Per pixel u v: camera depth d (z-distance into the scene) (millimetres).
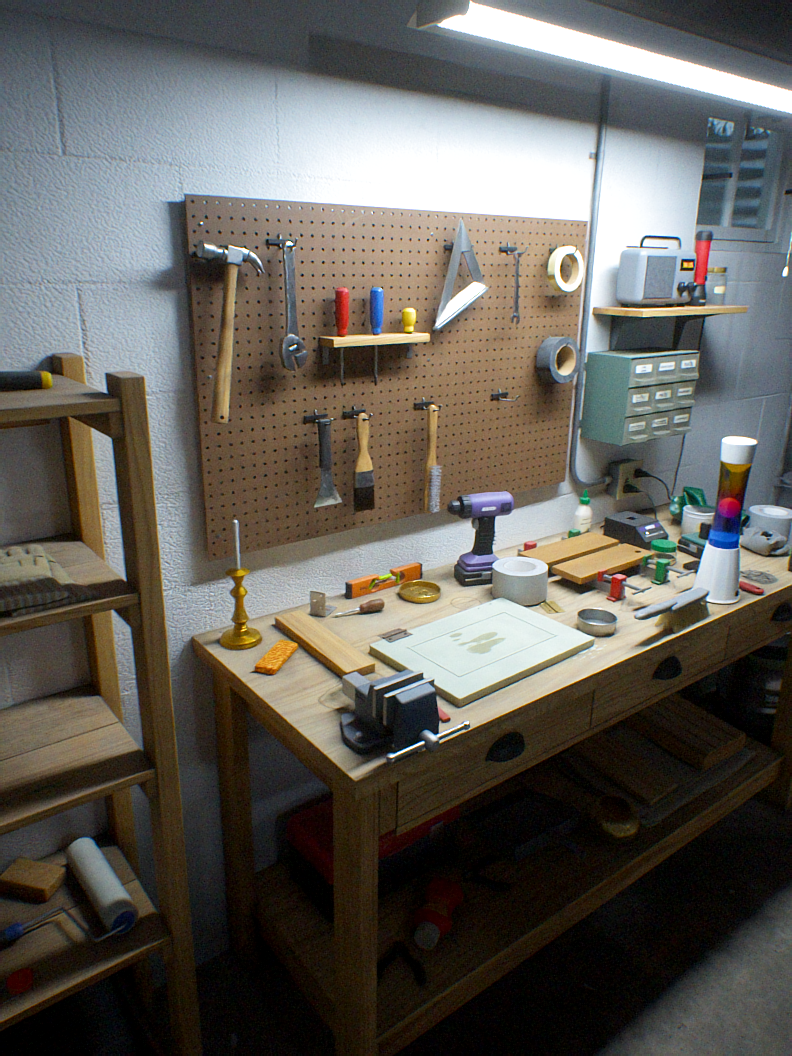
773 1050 1763
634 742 2512
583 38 1316
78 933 1429
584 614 1782
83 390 1175
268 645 1651
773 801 2562
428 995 1657
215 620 1718
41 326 1350
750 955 2006
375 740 1304
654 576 2010
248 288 1533
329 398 1715
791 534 2255
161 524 1582
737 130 2561
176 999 1491
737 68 1578
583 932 2067
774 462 3088
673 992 1900
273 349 1601
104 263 1384
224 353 1481
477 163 1822
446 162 1769
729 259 2538
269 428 1644
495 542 2210
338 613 1785
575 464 2302
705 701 3160
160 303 1463
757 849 2372
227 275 1457
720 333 2621
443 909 1816
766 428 2977
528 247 1955
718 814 2316
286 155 1535
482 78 1768
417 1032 1656
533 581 1838
